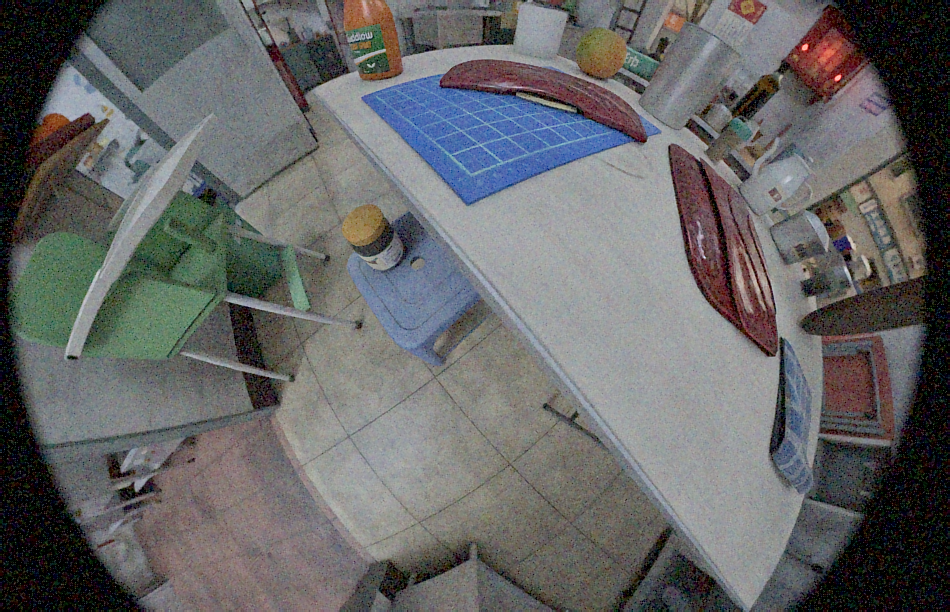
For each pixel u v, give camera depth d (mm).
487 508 520
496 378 716
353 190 1037
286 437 567
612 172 119
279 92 712
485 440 630
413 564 395
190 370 311
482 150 114
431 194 102
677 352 74
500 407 677
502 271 88
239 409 420
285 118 877
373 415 647
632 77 381
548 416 661
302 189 1064
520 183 107
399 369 718
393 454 595
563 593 305
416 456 598
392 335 335
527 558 413
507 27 879
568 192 107
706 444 53
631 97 220
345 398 662
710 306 83
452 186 101
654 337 77
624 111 140
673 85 139
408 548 430
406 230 411
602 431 65
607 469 559
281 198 1044
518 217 98
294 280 553
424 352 403
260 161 970
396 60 168
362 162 1134
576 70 247
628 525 431
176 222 177
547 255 91
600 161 123
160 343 158
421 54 249
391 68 173
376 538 437
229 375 459
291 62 1481
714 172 132
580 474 562
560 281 87
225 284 272
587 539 430
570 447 610
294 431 584
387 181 122
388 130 129
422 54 248
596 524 458
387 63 165
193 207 247
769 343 62
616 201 108
